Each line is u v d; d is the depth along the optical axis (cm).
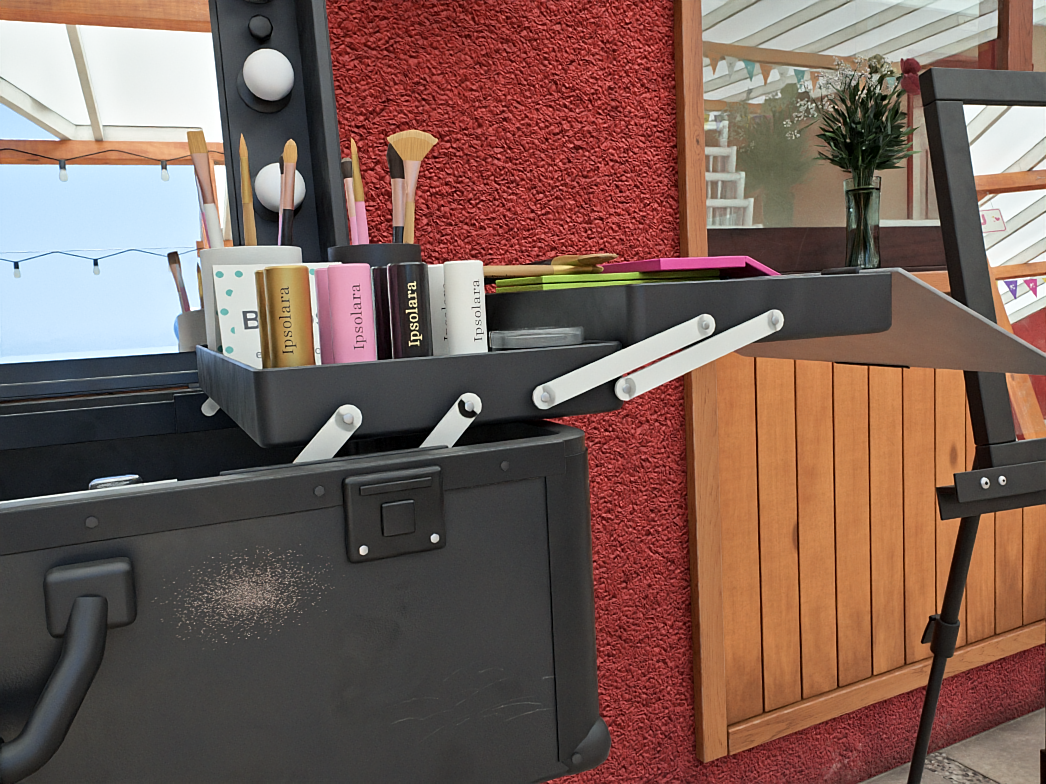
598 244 134.8
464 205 124.0
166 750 32.8
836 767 167.2
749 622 152.7
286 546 34.1
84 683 29.4
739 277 65.9
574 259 59.8
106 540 31.4
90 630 29.7
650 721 145.7
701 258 60.2
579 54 131.1
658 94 138.2
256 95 82.7
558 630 39.4
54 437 65.1
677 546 145.9
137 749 32.4
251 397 37.7
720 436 146.9
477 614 37.8
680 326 44.0
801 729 158.7
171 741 32.9
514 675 38.7
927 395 170.5
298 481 34.0
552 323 51.8
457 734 37.8
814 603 159.8
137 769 32.4
